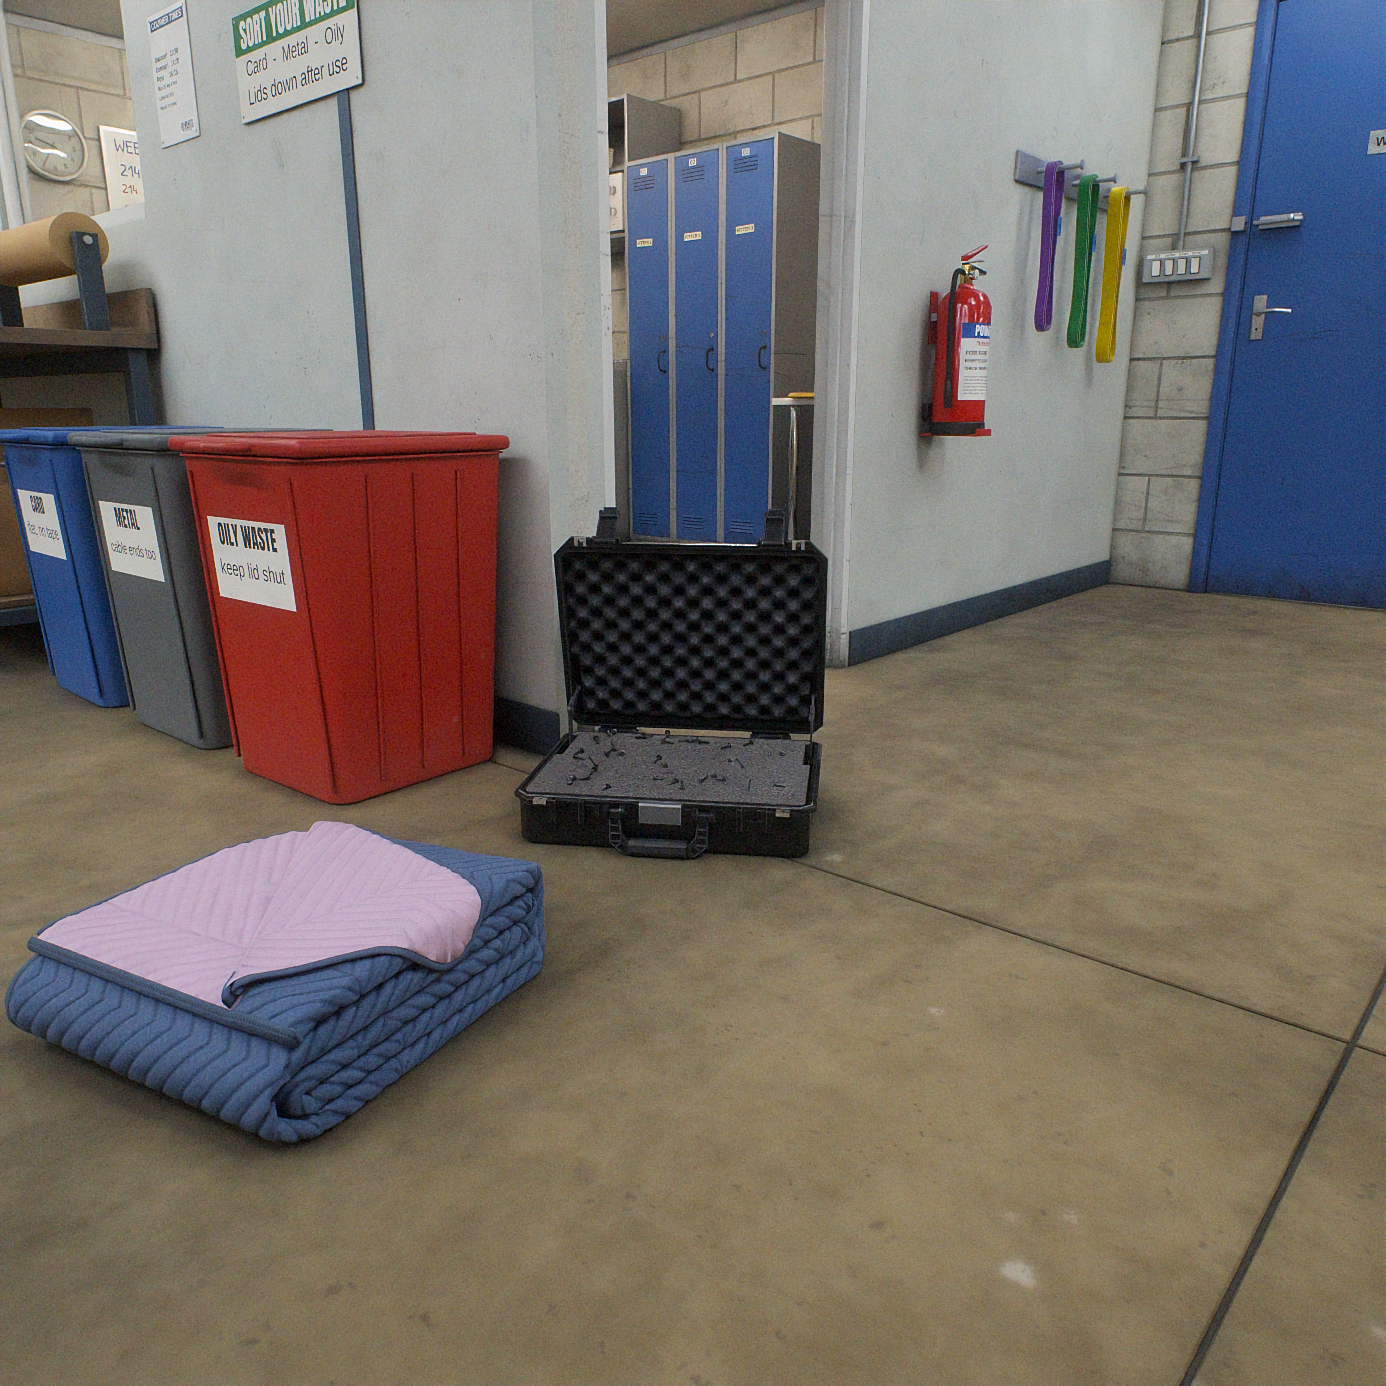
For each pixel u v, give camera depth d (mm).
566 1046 1222
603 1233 945
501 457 2151
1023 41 3143
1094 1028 1255
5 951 1438
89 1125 1089
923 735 2372
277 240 2526
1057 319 3630
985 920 1519
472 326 2130
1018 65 3145
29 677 2897
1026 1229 949
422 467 1926
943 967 1392
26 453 2523
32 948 1204
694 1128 1083
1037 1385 798
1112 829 1844
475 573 2072
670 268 4973
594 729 2285
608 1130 1080
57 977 1179
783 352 4738
